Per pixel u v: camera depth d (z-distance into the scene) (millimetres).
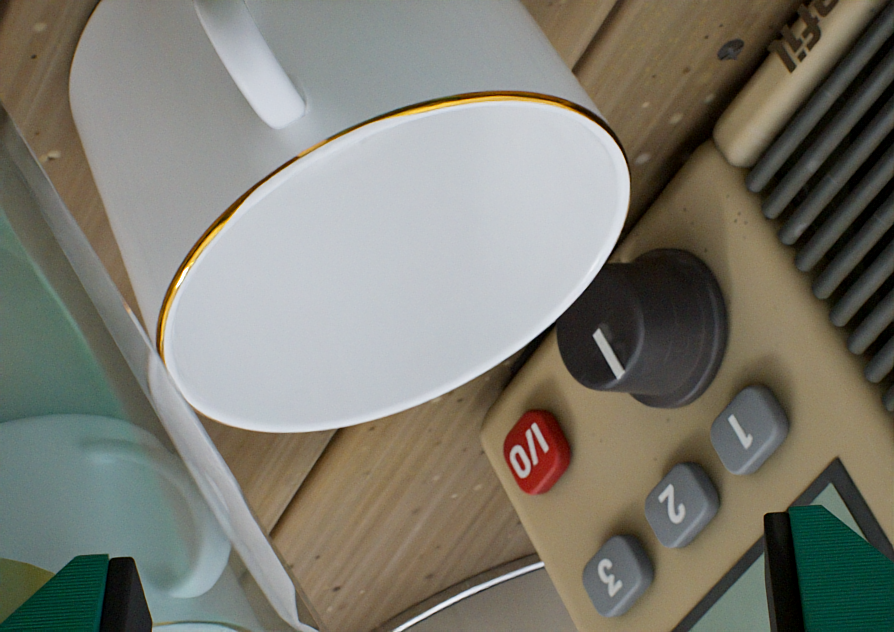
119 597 188
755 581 507
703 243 520
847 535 186
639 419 535
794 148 505
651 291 507
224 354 439
